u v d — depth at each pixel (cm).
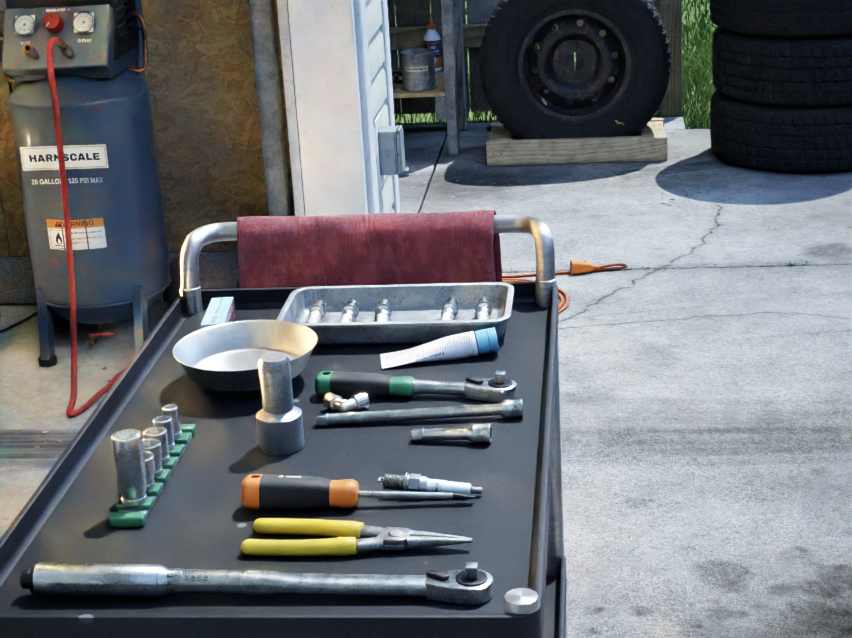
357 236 188.6
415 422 154.2
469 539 128.7
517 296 185.9
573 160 586.2
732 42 555.2
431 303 184.1
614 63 584.5
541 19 575.8
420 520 134.5
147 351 172.8
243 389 160.3
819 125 546.1
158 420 148.5
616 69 585.7
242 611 121.8
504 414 153.2
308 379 166.4
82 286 407.0
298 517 136.3
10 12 393.1
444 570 126.1
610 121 584.7
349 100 395.7
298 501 136.4
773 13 538.5
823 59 537.9
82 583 123.7
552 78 588.8
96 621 117.9
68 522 137.8
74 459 148.1
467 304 183.6
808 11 533.6
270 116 408.0
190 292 187.2
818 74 539.2
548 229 184.1
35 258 412.1
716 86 572.1
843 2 531.6
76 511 139.8
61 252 404.9
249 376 159.1
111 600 124.5
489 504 136.6
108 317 414.4
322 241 189.3
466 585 120.6
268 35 400.9
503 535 131.1
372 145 407.6
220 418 157.8
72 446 147.8
